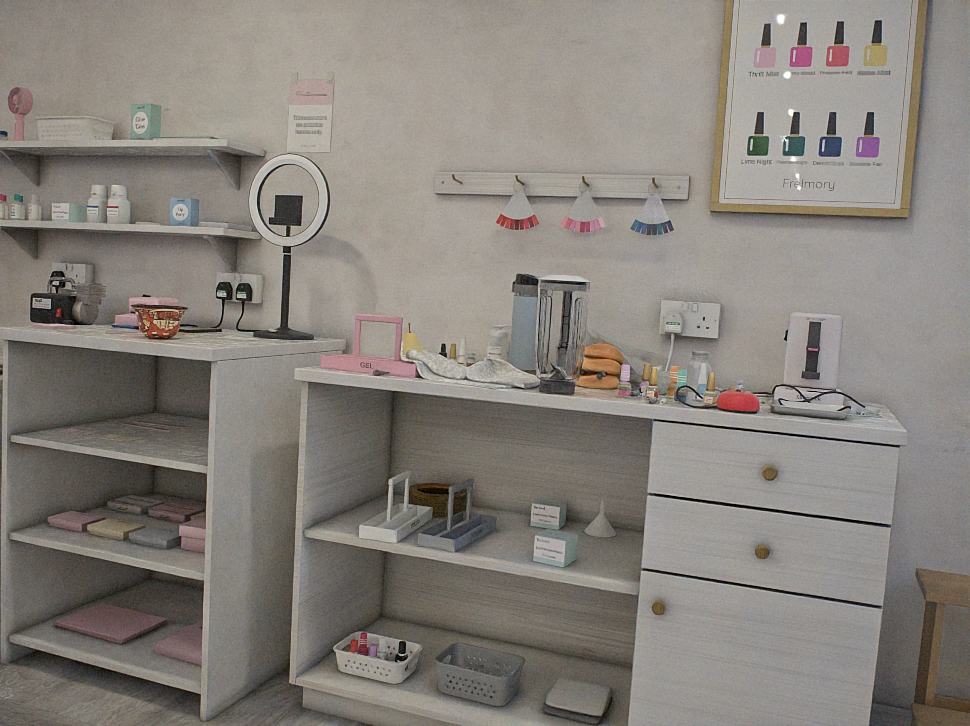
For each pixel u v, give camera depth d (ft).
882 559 5.436
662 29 7.362
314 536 6.943
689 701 5.900
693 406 5.833
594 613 7.746
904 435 5.344
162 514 8.269
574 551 6.575
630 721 6.049
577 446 7.714
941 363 6.780
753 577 5.711
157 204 9.239
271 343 7.415
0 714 6.753
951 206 6.693
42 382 7.745
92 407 8.329
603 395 6.263
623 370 6.173
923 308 6.803
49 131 9.058
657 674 5.965
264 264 8.826
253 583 7.346
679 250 7.420
